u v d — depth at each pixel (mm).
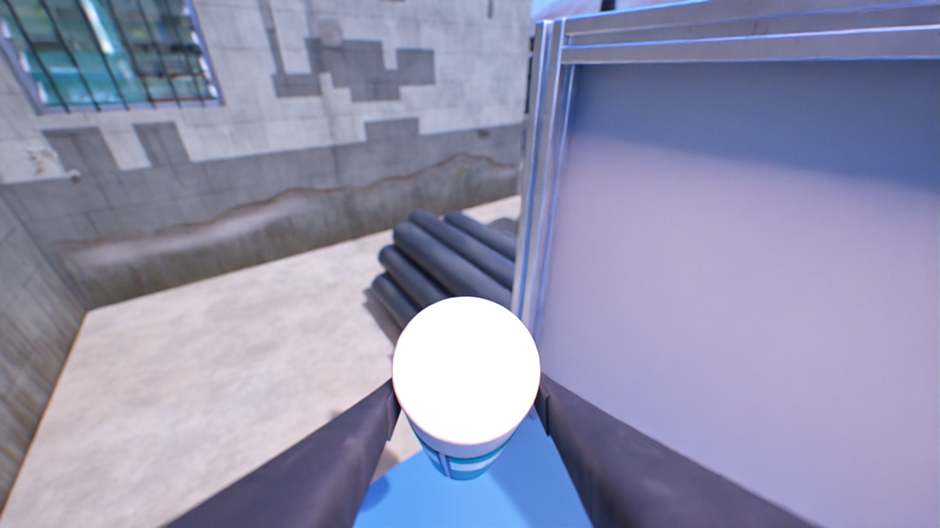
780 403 317
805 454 313
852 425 279
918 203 218
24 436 1310
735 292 319
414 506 491
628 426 97
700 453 400
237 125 2105
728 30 244
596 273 444
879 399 261
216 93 2047
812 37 208
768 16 221
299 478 77
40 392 1465
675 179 332
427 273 1685
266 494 72
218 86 2038
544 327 565
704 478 73
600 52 314
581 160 411
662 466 77
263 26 1987
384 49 2418
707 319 347
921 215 219
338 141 2489
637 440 89
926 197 215
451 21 2614
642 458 81
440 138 2974
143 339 1845
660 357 405
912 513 266
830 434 293
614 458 81
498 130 3312
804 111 247
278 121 2222
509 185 3710
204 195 2152
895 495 270
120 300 2120
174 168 2013
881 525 283
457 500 497
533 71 381
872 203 234
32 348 1510
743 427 351
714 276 330
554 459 548
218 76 1961
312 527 65
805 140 251
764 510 63
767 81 258
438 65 2696
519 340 140
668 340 389
